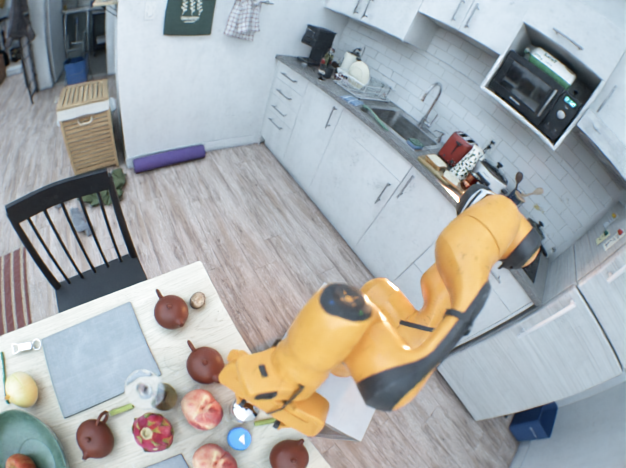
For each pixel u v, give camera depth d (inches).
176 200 69.55
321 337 11.42
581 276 29.92
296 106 74.76
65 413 14.03
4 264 38.30
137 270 36.50
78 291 30.53
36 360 15.47
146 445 13.59
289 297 62.54
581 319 28.82
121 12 36.99
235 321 54.61
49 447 11.18
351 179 67.35
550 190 45.74
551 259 49.27
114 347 19.93
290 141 82.38
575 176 39.64
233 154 89.87
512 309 41.68
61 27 81.60
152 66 52.88
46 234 48.29
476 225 14.49
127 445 15.10
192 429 18.30
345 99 58.99
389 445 45.36
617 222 27.56
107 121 57.14
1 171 50.74
